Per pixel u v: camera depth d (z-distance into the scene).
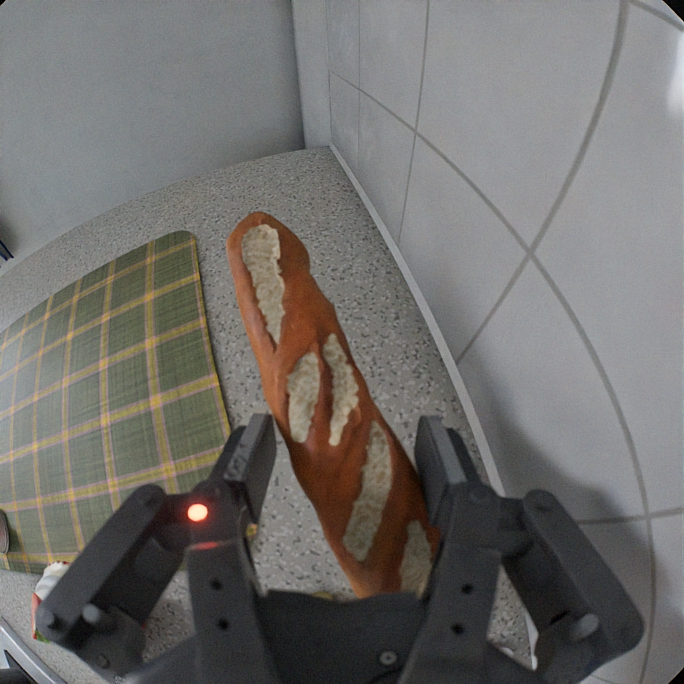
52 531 0.123
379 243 0.232
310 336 0.112
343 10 0.138
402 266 0.216
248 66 0.380
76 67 0.225
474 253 0.127
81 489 0.142
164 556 0.066
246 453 0.088
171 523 0.064
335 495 0.093
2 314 0.228
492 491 0.069
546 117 0.058
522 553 0.062
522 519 0.061
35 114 0.248
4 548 0.099
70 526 0.127
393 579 0.081
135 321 0.203
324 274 0.218
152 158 0.480
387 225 0.228
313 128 0.434
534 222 0.084
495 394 0.136
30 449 0.151
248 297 0.122
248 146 0.537
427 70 0.100
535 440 0.108
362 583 0.084
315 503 0.095
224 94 0.418
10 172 0.307
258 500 0.089
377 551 0.084
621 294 0.056
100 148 0.403
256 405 0.173
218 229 0.250
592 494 0.072
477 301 0.135
